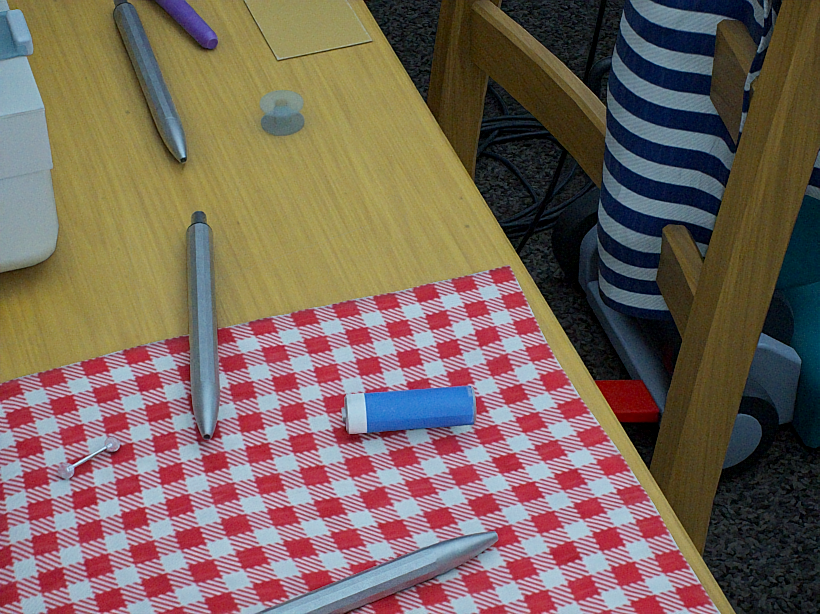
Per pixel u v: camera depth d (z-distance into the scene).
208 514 0.743
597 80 1.683
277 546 0.729
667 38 1.027
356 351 0.807
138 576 0.721
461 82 1.298
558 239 1.978
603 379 1.921
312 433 0.773
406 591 0.713
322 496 0.749
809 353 1.815
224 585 0.716
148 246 0.864
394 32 2.380
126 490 0.753
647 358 1.883
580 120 1.184
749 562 1.743
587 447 0.766
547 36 2.371
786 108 0.937
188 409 0.786
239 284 0.845
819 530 1.770
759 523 1.777
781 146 0.949
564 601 0.709
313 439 0.771
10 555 0.724
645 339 1.903
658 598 0.707
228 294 0.840
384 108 0.940
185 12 0.987
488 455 0.765
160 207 0.885
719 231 0.997
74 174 0.904
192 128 0.930
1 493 0.750
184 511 0.744
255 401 0.788
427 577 0.713
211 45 0.976
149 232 0.872
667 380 1.860
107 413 0.783
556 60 1.212
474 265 0.853
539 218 1.883
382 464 0.761
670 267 1.088
